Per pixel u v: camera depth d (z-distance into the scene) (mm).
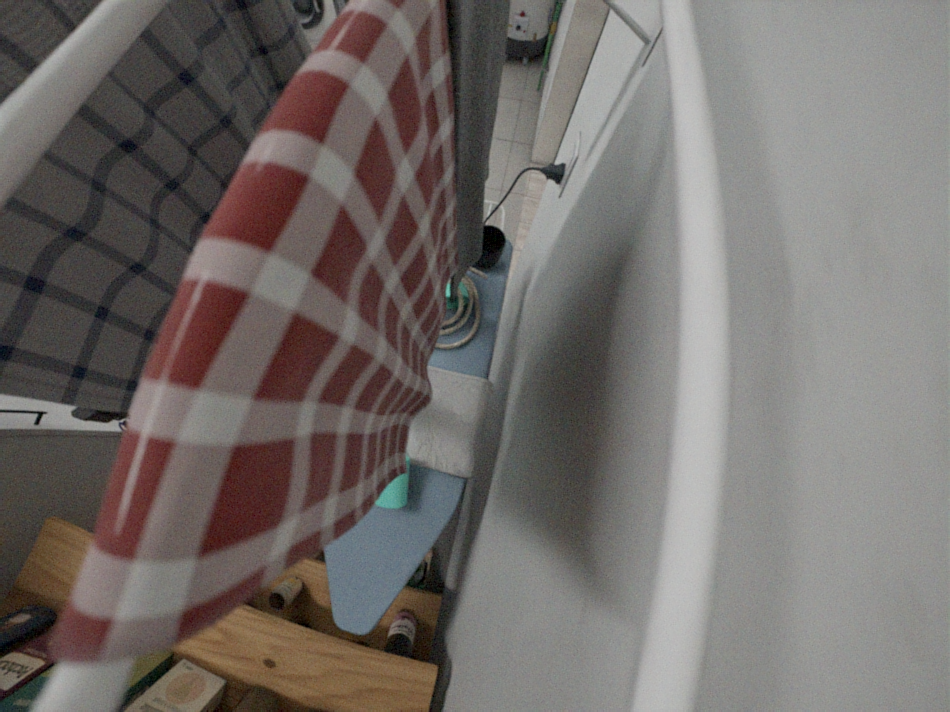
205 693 535
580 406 319
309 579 939
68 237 138
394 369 154
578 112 646
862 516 72
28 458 635
